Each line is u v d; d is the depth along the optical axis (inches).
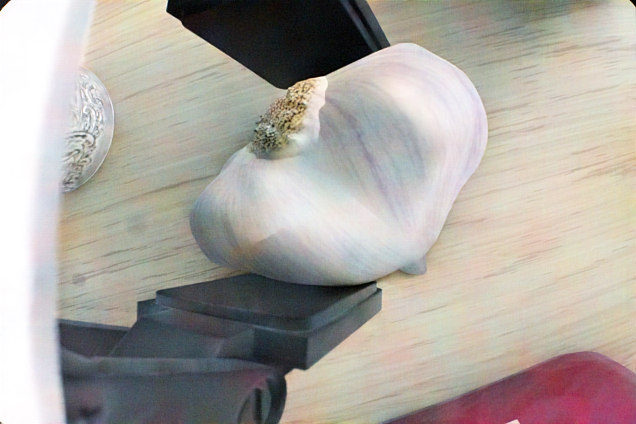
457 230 4.08
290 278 2.37
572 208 3.92
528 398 3.38
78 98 3.79
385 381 4.28
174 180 4.42
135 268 4.56
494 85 3.94
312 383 4.38
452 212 4.08
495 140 3.98
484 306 4.10
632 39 3.68
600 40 3.74
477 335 4.12
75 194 4.60
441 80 2.01
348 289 2.58
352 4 2.15
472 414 3.55
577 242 3.93
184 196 4.42
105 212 4.56
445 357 4.18
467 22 3.92
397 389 4.27
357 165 2.23
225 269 4.42
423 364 4.22
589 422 2.60
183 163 4.40
